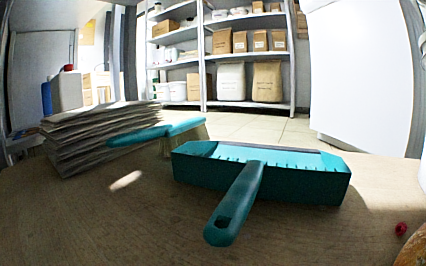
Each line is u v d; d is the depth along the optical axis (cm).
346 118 59.4
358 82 49.4
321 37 65.3
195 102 202.9
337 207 15.4
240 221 9.6
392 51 28.2
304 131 105.8
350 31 45.8
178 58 208.4
